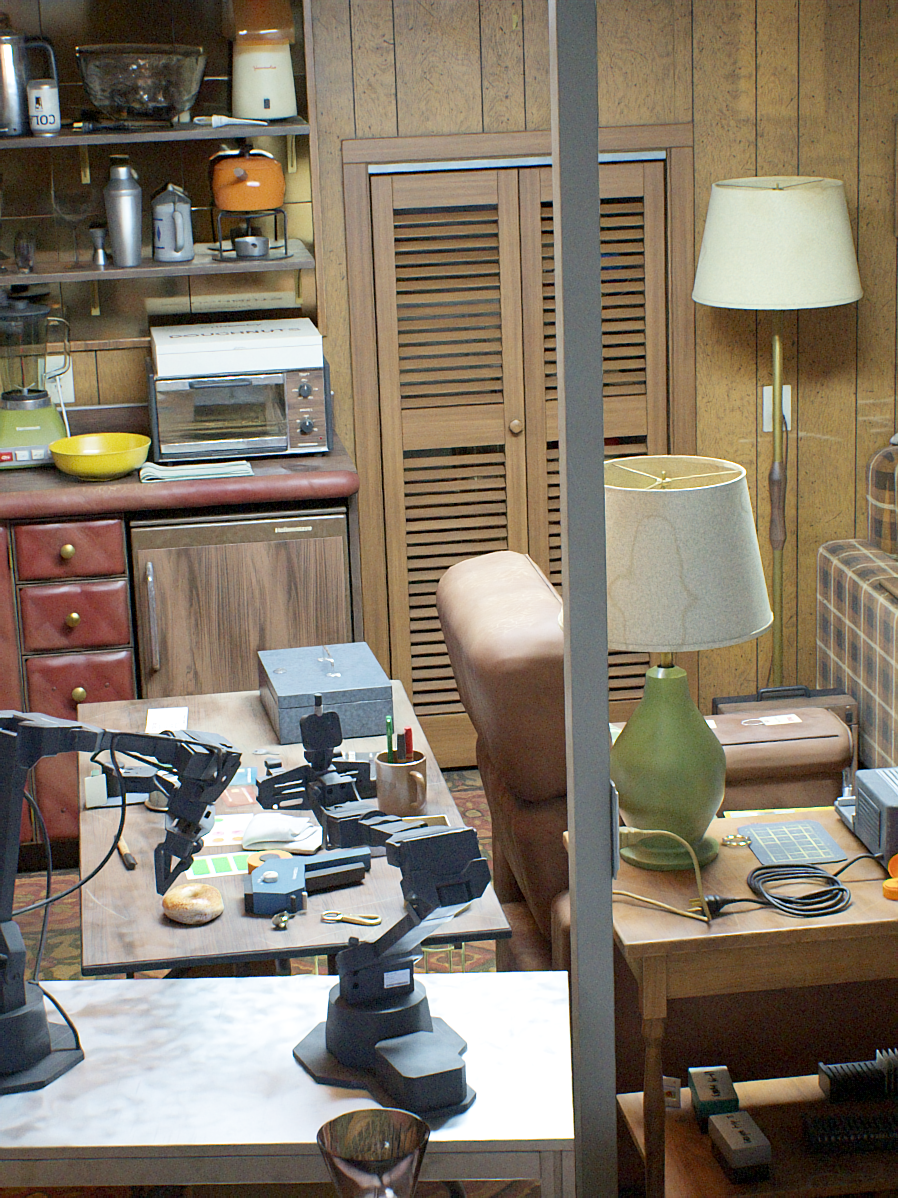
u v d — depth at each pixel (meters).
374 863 3.799
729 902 3.614
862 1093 4.001
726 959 3.596
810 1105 3.979
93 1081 3.134
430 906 2.882
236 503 5.577
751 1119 3.814
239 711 4.548
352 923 3.577
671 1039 4.141
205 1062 3.175
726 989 3.609
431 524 6.231
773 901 3.615
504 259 6.070
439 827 2.953
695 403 6.211
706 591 3.602
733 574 3.623
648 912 3.629
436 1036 3.099
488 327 6.459
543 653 4.063
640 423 6.226
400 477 6.176
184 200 5.811
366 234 5.984
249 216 5.765
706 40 5.988
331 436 5.758
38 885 5.763
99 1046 3.231
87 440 5.745
